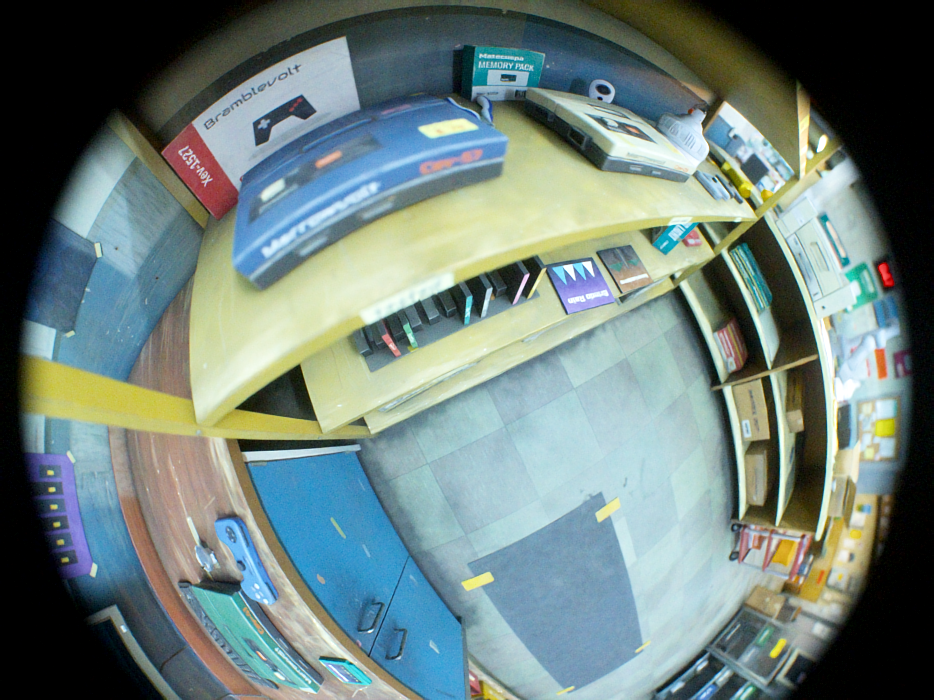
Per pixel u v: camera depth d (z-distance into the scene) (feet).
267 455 1.385
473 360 1.865
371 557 1.999
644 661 2.541
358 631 1.085
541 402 3.492
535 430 3.436
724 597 2.743
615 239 2.090
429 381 1.836
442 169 0.601
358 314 0.668
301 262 0.653
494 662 2.775
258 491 1.126
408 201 0.670
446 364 1.849
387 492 3.258
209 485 0.875
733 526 3.126
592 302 1.925
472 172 0.656
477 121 0.559
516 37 0.418
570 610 2.989
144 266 0.542
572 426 3.457
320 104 0.503
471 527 3.223
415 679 1.041
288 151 0.543
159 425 0.394
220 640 0.526
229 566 0.797
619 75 0.628
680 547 3.157
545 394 3.509
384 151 0.520
